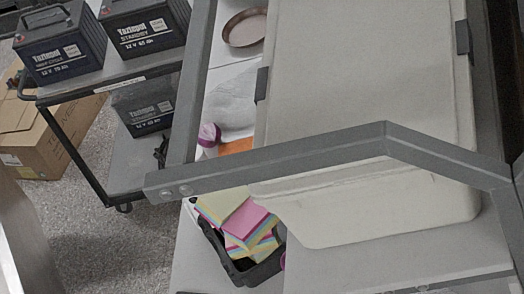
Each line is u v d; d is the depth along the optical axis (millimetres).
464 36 1968
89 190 4771
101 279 4377
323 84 2013
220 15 3527
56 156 4868
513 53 2836
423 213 1922
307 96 2006
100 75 4062
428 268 1913
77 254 4525
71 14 4018
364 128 1719
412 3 2078
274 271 2693
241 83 3257
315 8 2175
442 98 1879
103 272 4400
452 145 1740
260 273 2677
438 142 1731
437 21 2018
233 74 3300
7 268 3584
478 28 2283
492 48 2328
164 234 4422
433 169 1734
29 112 4911
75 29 3951
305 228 1968
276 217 2679
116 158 4615
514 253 1860
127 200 4460
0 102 5046
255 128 2009
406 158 1721
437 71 1928
